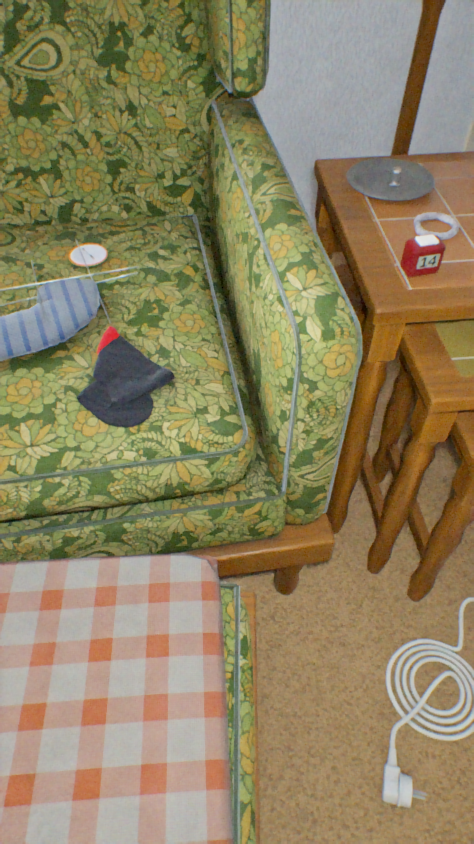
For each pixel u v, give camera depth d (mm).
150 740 421
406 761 822
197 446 645
